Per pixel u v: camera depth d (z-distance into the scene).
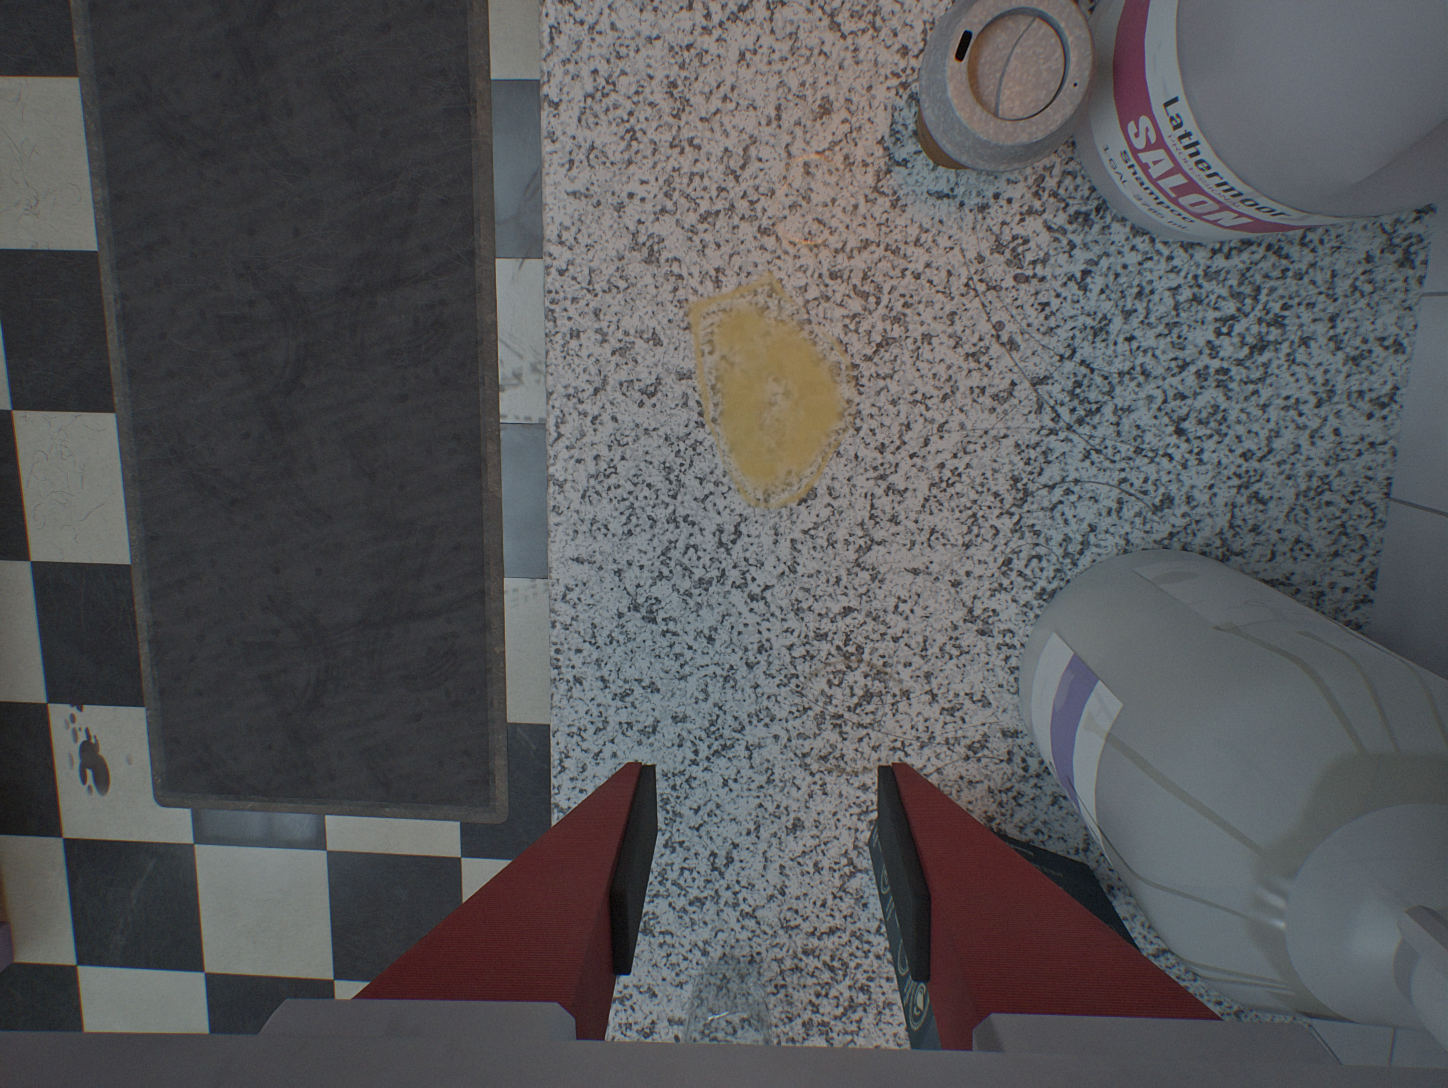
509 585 1.564
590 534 0.607
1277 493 0.569
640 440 0.593
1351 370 0.554
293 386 1.524
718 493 0.596
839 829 0.631
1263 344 0.555
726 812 0.635
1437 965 0.245
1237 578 0.512
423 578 1.566
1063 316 0.560
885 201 0.556
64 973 1.770
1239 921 0.379
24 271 1.531
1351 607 0.578
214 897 1.716
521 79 1.417
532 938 0.098
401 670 1.599
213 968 1.744
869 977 0.649
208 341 1.521
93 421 1.568
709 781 0.632
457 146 1.435
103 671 1.650
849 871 0.636
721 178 0.561
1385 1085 0.060
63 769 1.692
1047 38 0.425
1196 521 0.576
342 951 1.717
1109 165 0.505
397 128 1.438
